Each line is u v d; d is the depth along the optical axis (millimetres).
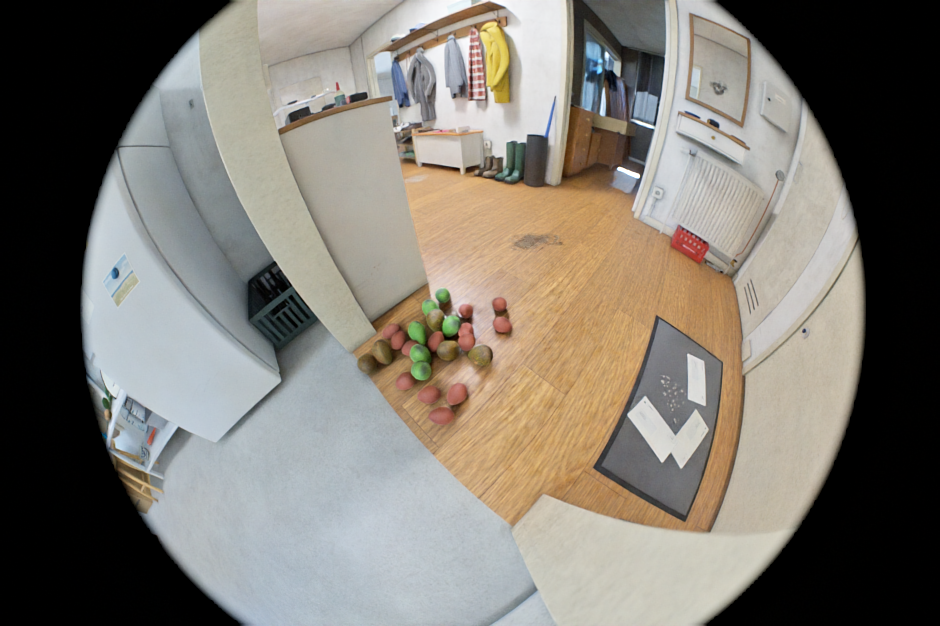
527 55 1094
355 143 481
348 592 236
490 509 469
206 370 391
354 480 512
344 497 471
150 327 180
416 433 624
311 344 848
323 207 526
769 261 553
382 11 1046
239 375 513
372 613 193
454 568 346
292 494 440
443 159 2204
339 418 645
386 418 654
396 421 649
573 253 1169
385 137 532
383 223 715
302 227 458
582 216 1470
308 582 218
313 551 316
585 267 1090
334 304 657
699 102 535
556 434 600
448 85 1688
